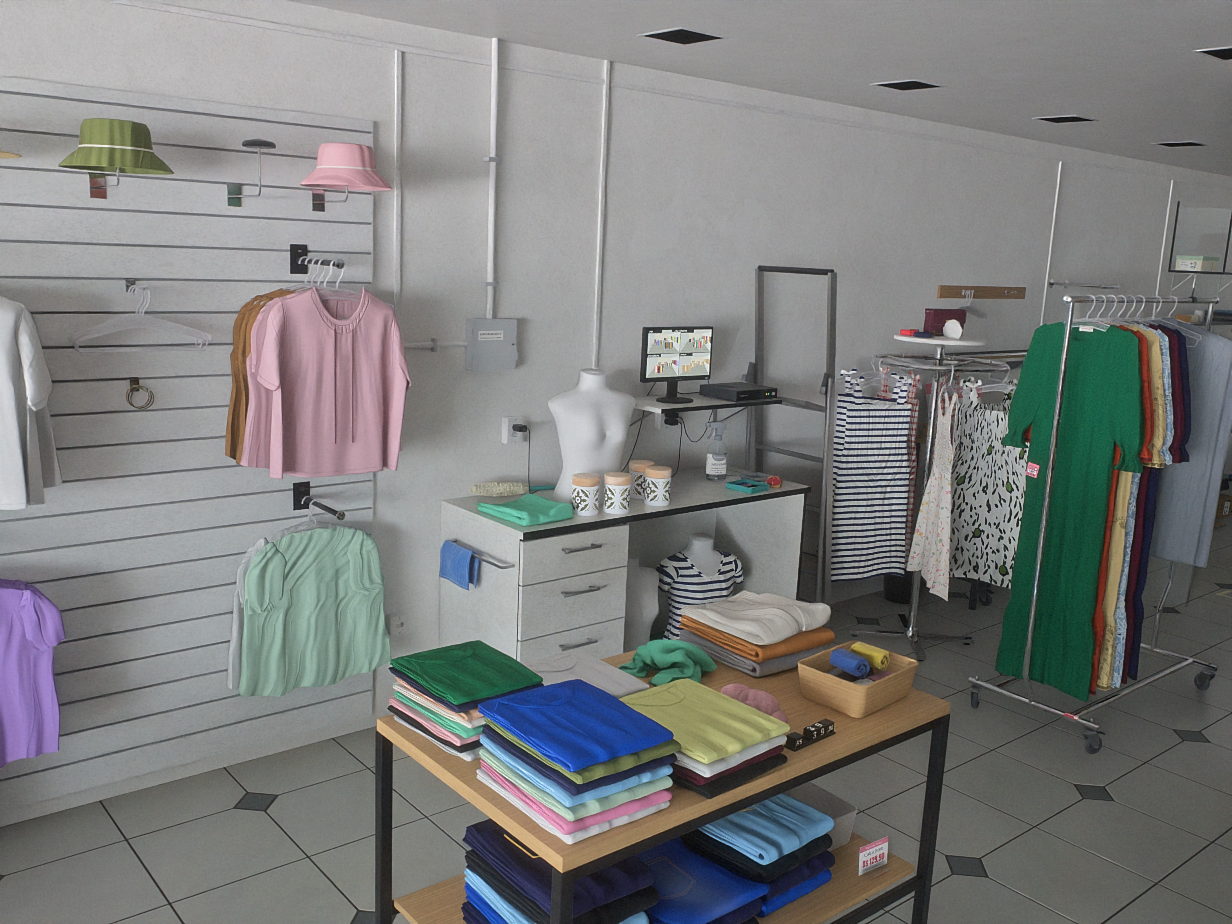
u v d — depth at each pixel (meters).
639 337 4.600
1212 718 4.527
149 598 3.452
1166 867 3.377
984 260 6.148
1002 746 4.174
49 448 3.011
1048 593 4.237
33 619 3.007
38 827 3.315
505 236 4.086
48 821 3.350
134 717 3.489
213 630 3.607
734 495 4.409
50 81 3.040
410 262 3.852
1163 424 4.032
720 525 5.066
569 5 3.299
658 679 2.688
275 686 3.652
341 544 3.720
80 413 3.238
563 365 4.368
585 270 4.355
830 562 4.915
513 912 2.220
